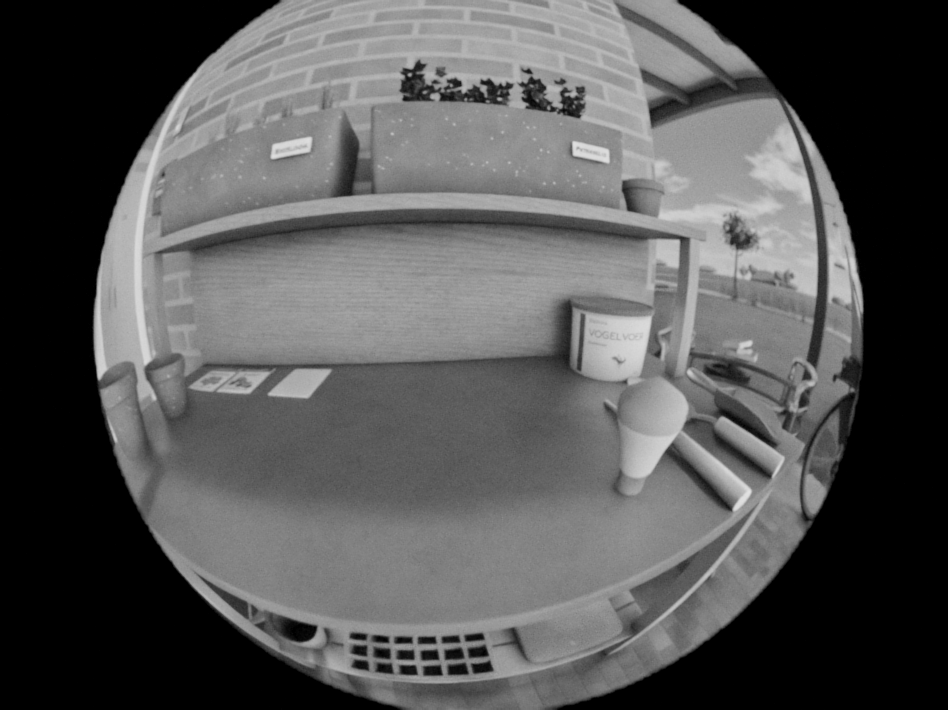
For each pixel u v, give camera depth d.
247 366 0.492
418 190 0.362
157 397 0.243
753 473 0.203
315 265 0.484
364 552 0.169
